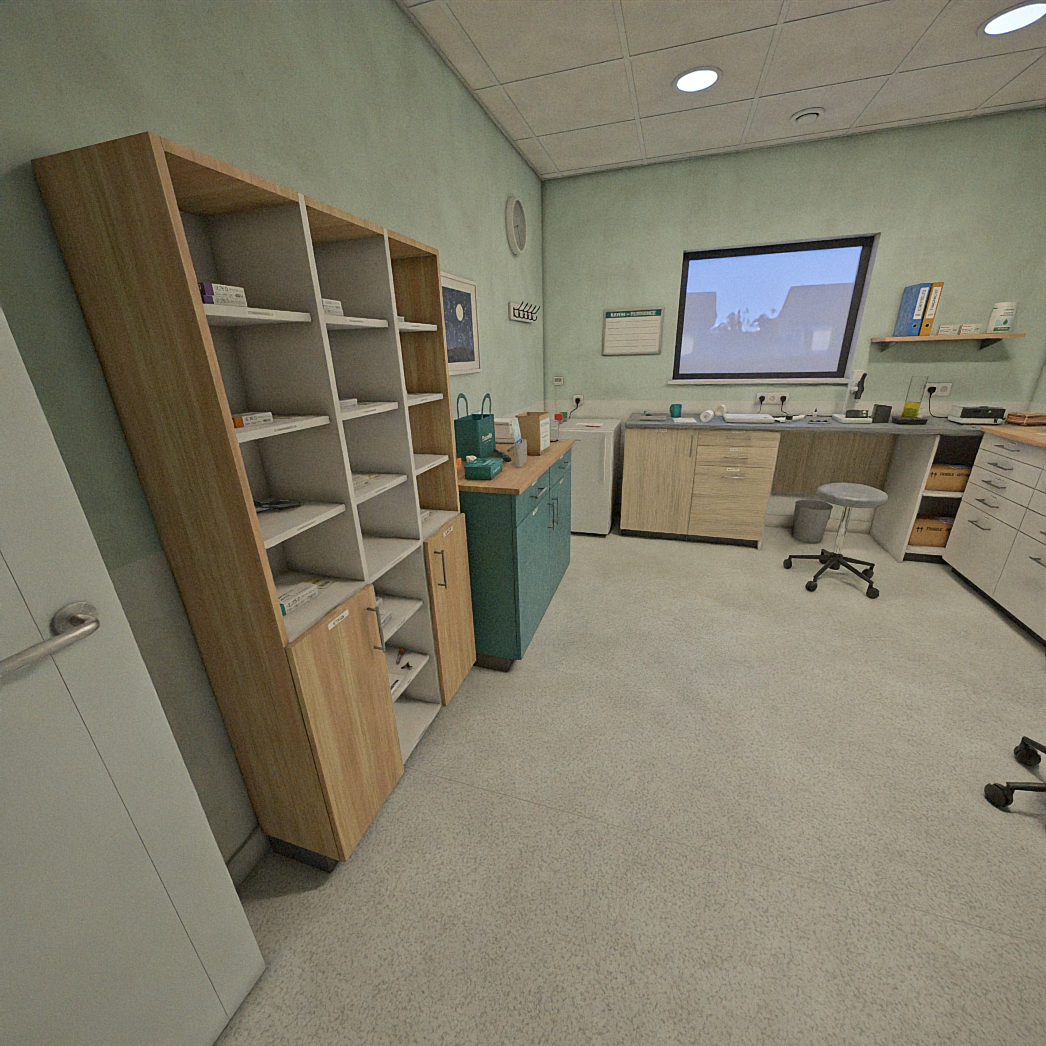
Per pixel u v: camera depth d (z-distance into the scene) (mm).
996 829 1369
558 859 1323
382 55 1574
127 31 874
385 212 1662
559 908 1207
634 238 3299
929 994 1028
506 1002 1035
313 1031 999
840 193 2875
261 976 1091
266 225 980
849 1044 958
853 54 1997
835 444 3331
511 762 1641
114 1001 783
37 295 784
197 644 1100
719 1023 993
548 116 2446
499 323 2803
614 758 1644
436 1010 1026
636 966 1089
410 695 1823
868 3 1698
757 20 1770
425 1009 1028
